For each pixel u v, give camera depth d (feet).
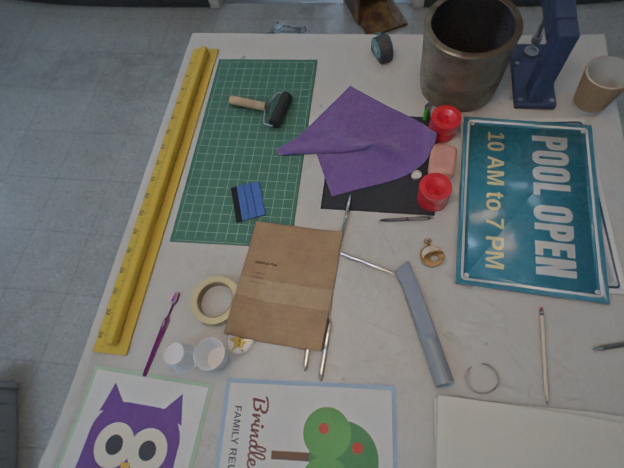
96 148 7.732
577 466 2.522
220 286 3.230
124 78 8.424
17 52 8.994
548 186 3.305
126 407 2.913
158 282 3.292
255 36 4.349
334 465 2.652
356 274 3.171
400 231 3.286
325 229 3.353
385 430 2.708
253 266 3.247
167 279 3.295
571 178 3.316
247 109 3.938
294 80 4.036
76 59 8.781
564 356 2.803
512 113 3.657
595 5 8.064
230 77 4.127
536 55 3.804
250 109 3.934
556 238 3.122
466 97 3.498
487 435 2.622
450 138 3.552
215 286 3.234
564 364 2.783
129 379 2.990
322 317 3.016
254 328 3.042
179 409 2.875
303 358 2.948
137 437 2.825
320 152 3.634
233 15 8.914
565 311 2.923
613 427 2.589
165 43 8.743
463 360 2.849
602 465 2.518
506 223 3.207
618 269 2.999
